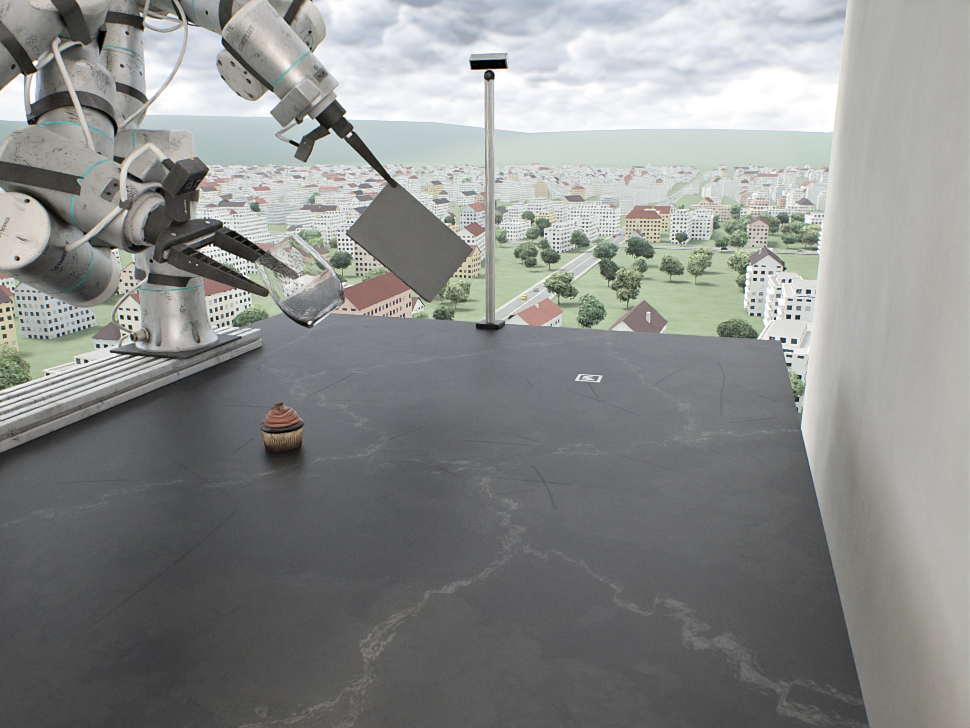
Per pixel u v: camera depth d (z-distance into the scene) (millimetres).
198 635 705
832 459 1706
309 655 676
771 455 1115
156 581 795
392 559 835
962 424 757
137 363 1473
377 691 630
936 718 761
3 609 747
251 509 955
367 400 1374
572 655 674
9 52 1010
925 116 1044
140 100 1490
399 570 813
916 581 884
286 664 664
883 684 1009
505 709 609
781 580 790
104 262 1093
